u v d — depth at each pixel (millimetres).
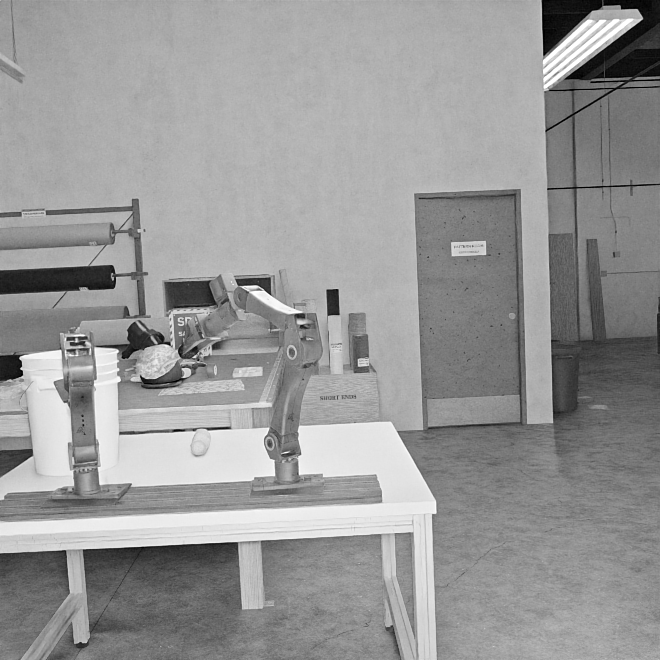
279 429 1955
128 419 3161
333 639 2908
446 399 6661
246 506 1915
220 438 2780
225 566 3701
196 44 6358
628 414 6863
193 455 2530
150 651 2876
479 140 6468
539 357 6621
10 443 6584
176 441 2762
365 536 4032
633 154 13359
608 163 13362
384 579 2905
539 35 6410
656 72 13207
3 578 3664
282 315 1904
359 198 6484
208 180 6447
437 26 6387
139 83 6373
